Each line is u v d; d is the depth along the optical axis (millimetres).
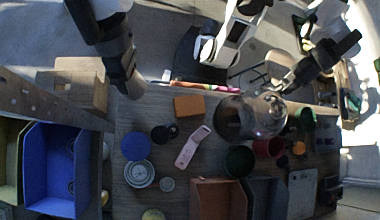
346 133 1559
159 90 599
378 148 1145
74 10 208
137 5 1568
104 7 241
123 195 510
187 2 1710
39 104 172
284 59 1082
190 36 1446
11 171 381
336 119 796
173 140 581
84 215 428
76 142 362
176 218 535
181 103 573
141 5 1578
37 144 378
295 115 672
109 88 1376
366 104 1335
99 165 479
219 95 650
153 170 525
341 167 1446
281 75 1048
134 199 516
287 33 2005
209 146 607
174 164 568
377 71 1179
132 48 409
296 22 2062
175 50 1575
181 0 1698
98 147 478
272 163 657
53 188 415
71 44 1349
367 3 1196
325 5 500
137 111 569
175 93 611
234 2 688
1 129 364
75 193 335
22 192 313
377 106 1203
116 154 529
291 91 492
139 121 565
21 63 1193
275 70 1042
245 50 1768
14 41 1193
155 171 549
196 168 582
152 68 1494
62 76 897
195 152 591
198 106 585
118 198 504
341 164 1452
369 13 1201
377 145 1161
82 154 401
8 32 1180
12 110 122
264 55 1823
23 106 140
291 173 647
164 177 534
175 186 555
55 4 1358
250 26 764
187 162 558
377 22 1126
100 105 1123
